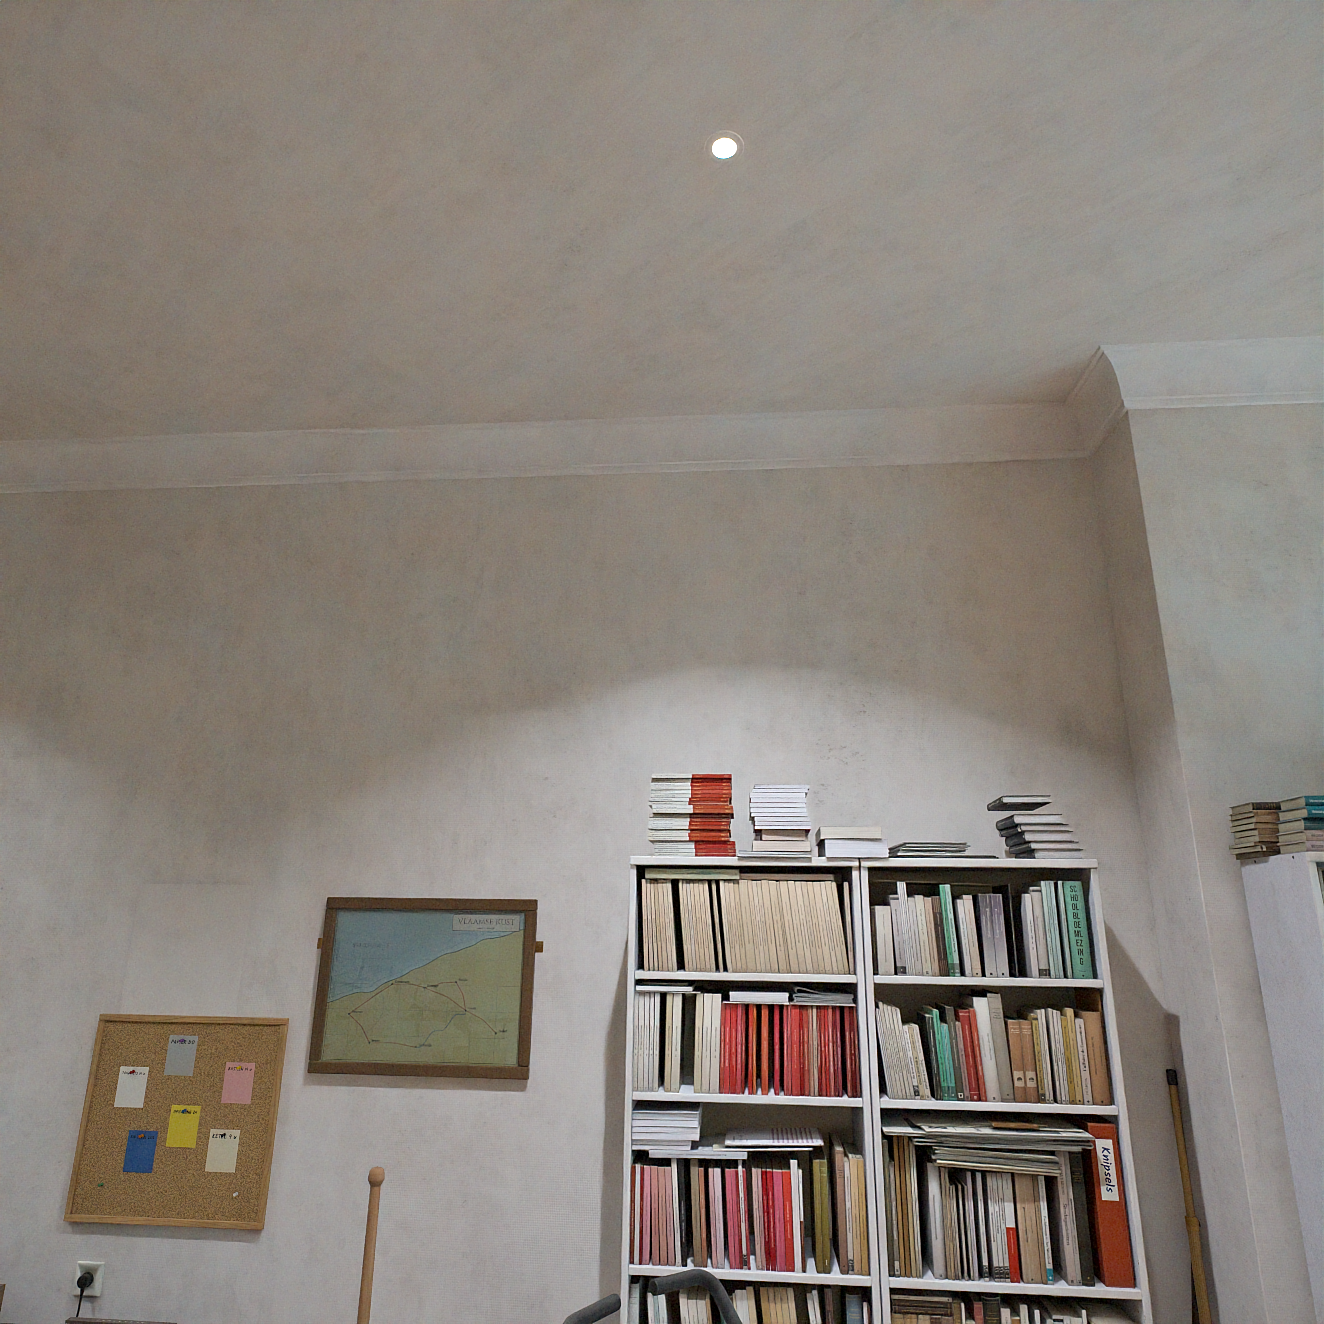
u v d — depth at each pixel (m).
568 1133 2.536
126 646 3.095
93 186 2.118
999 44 1.747
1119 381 2.686
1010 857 2.639
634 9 1.689
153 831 2.898
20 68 1.824
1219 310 2.492
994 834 2.662
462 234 2.251
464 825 2.812
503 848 2.781
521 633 2.978
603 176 2.070
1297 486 2.571
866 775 2.744
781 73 1.813
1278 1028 2.123
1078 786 2.679
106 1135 2.635
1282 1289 2.038
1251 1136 2.128
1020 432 2.991
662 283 2.415
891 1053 2.256
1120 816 2.644
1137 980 2.516
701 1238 2.182
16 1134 2.670
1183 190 2.088
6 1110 2.692
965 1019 2.264
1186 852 2.365
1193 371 2.668
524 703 2.908
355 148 2.003
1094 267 2.335
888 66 1.795
